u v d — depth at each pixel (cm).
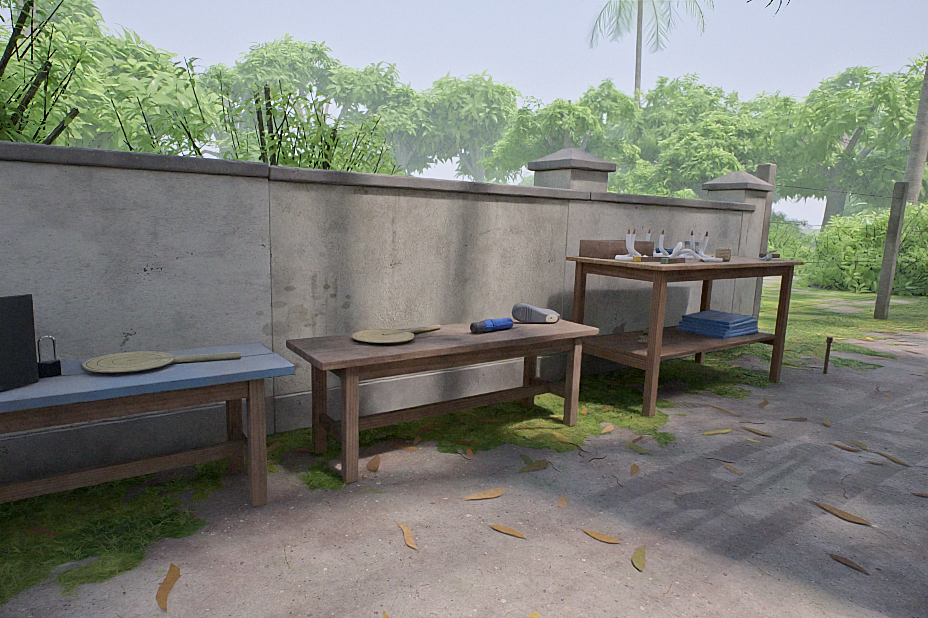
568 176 304.5
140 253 194.0
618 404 284.4
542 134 2150.1
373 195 240.3
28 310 143.8
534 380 269.9
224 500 177.8
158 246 196.8
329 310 236.9
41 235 177.7
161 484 186.8
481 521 170.6
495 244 281.8
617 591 140.3
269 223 217.8
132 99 1585.2
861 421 272.3
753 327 336.0
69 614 126.1
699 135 1713.0
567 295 315.6
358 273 241.9
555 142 2090.9
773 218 1719.0
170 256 199.4
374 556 151.3
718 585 144.0
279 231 220.1
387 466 205.8
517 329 241.0
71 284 184.1
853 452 233.7
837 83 2886.8
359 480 194.2
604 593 139.4
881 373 366.2
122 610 127.9
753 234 417.3
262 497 174.5
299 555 150.6
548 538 162.6
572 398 249.1
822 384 335.3
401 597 135.4
